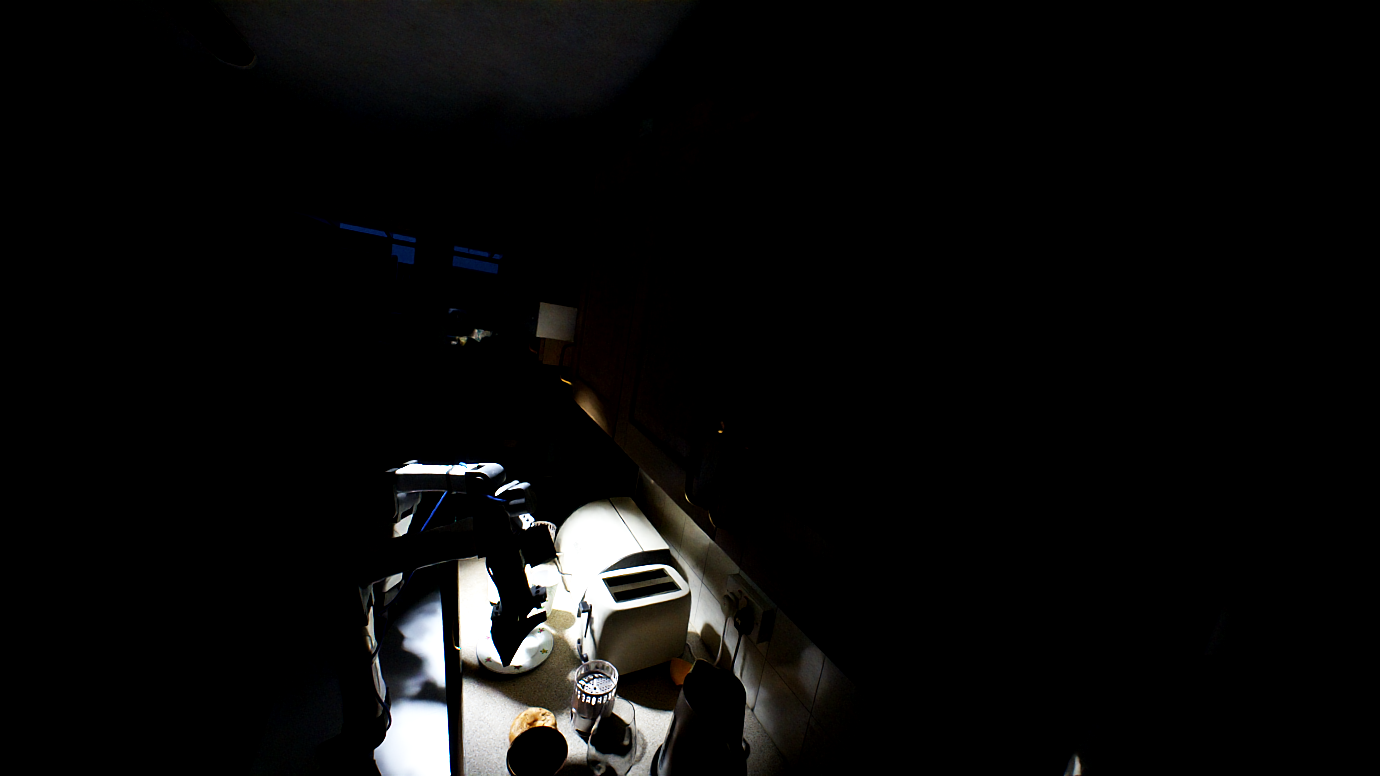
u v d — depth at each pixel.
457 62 1.331
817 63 0.560
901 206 0.442
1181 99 0.278
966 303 0.380
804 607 0.513
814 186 0.549
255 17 1.274
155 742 1.586
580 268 2.013
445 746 0.926
